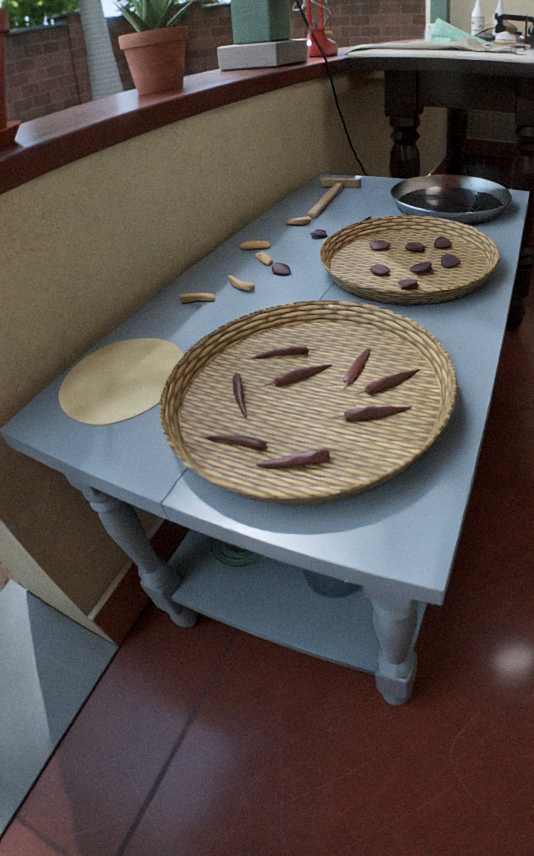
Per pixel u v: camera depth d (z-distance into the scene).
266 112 0.989
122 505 0.577
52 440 0.448
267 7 1.016
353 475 0.421
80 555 0.642
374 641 0.634
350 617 0.665
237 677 0.690
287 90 1.052
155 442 0.454
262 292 0.697
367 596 0.435
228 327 0.578
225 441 0.448
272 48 1.040
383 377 0.515
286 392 0.512
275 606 0.676
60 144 0.516
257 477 0.417
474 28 2.461
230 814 0.502
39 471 0.565
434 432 0.442
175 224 0.786
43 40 6.646
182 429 0.463
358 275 0.725
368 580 0.354
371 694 0.677
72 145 0.535
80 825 0.445
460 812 0.516
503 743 0.602
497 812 0.512
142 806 0.491
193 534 0.778
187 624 0.740
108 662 0.678
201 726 0.613
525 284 1.415
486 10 2.811
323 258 0.731
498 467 1.083
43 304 0.552
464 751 0.595
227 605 0.673
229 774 0.554
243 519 0.385
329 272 0.685
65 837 0.425
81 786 0.496
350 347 0.577
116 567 0.724
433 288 0.691
